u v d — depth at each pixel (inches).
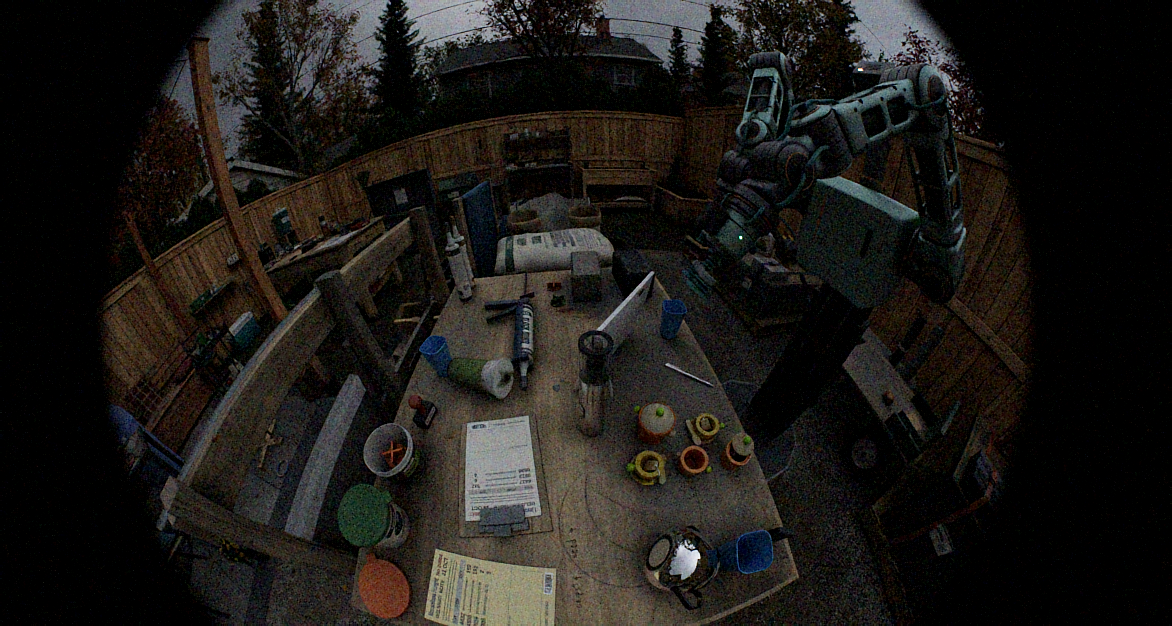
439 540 12.45
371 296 87.06
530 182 175.79
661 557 9.72
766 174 8.06
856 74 5.96
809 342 26.25
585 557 12.08
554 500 15.44
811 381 25.90
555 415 21.21
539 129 151.77
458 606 8.74
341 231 75.80
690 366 24.50
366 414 24.99
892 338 38.94
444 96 152.76
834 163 6.22
